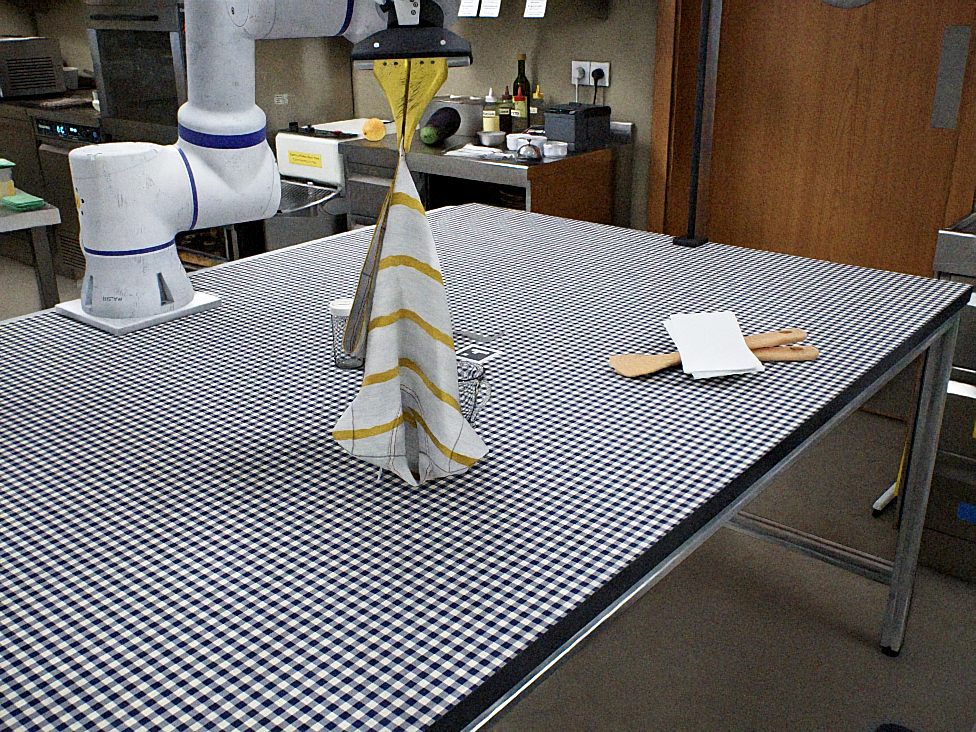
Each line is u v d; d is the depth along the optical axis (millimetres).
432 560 1018
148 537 1068
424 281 1067
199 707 815
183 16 3727
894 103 3075
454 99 3737
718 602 2405
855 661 2190
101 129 4387
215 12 1629
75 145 4580
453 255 2160
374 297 1064
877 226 3222
